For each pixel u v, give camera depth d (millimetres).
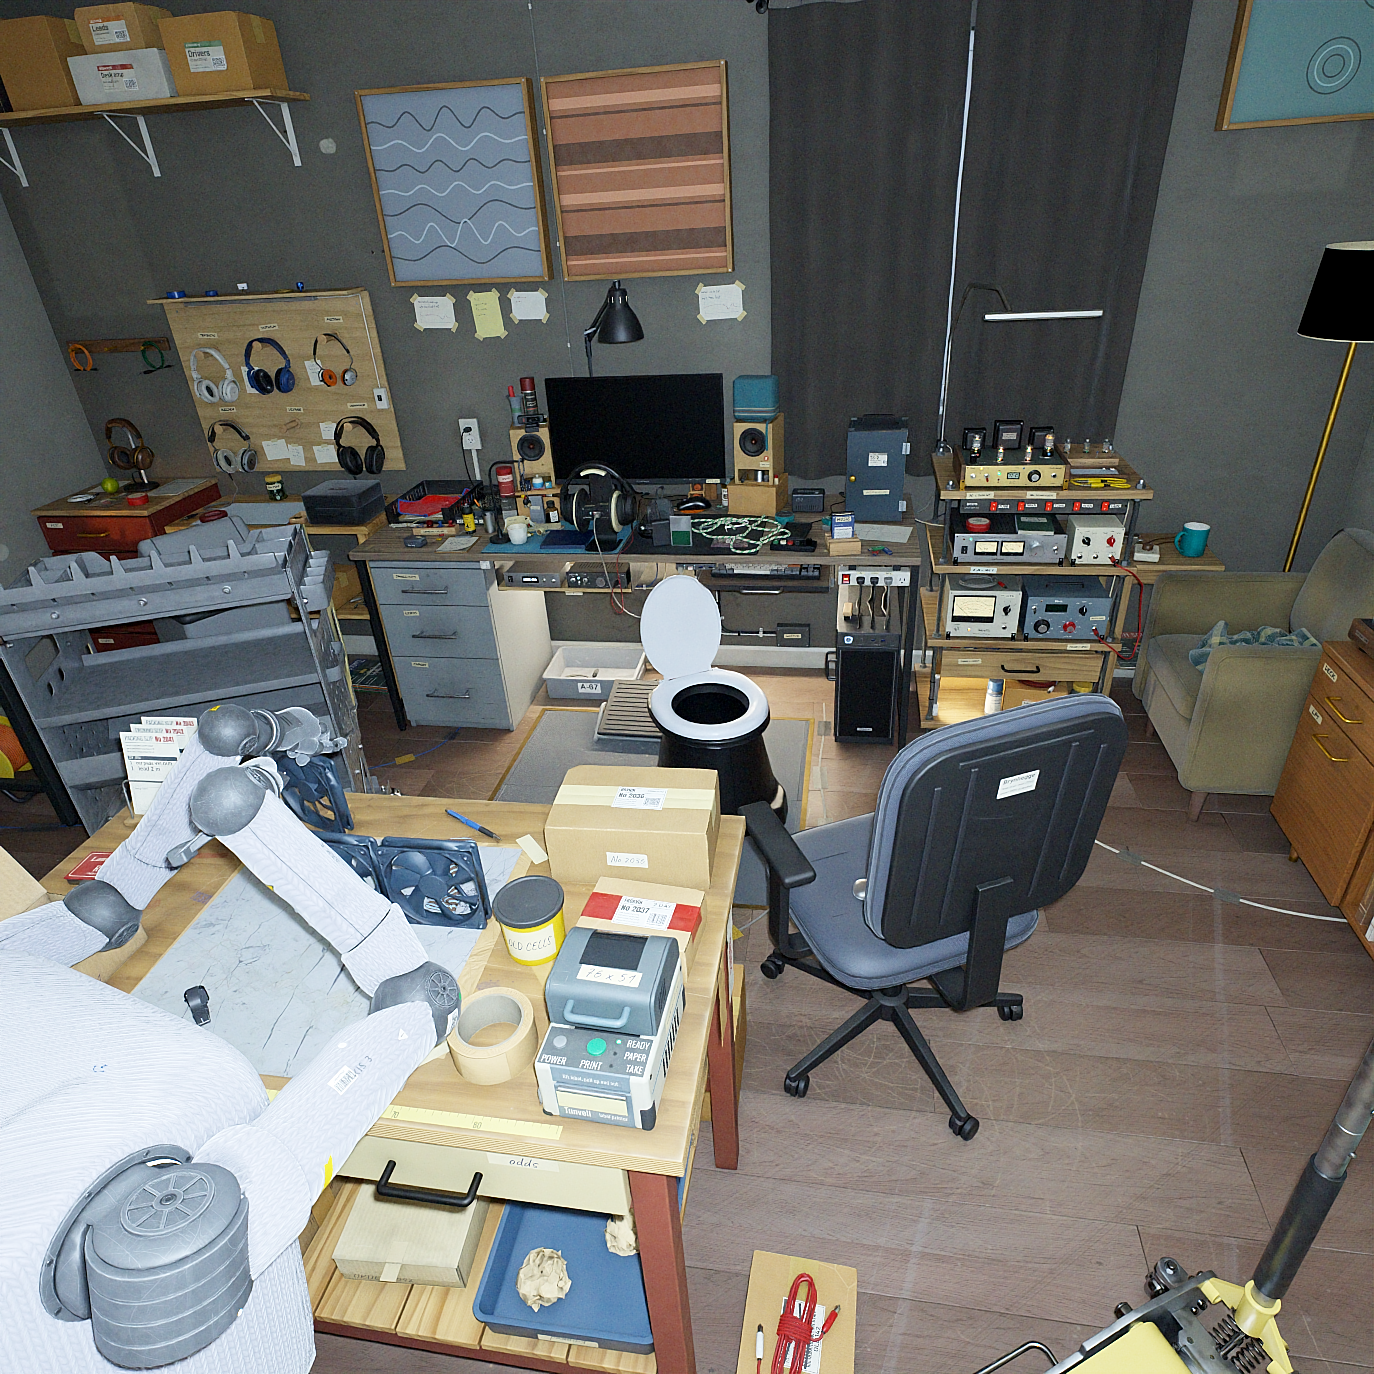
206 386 3425
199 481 3631
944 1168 1800
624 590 2938
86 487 3684
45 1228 623
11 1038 772
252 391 3456
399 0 2763
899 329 2977
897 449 2858
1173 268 2774
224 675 2315
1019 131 2644
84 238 3300
